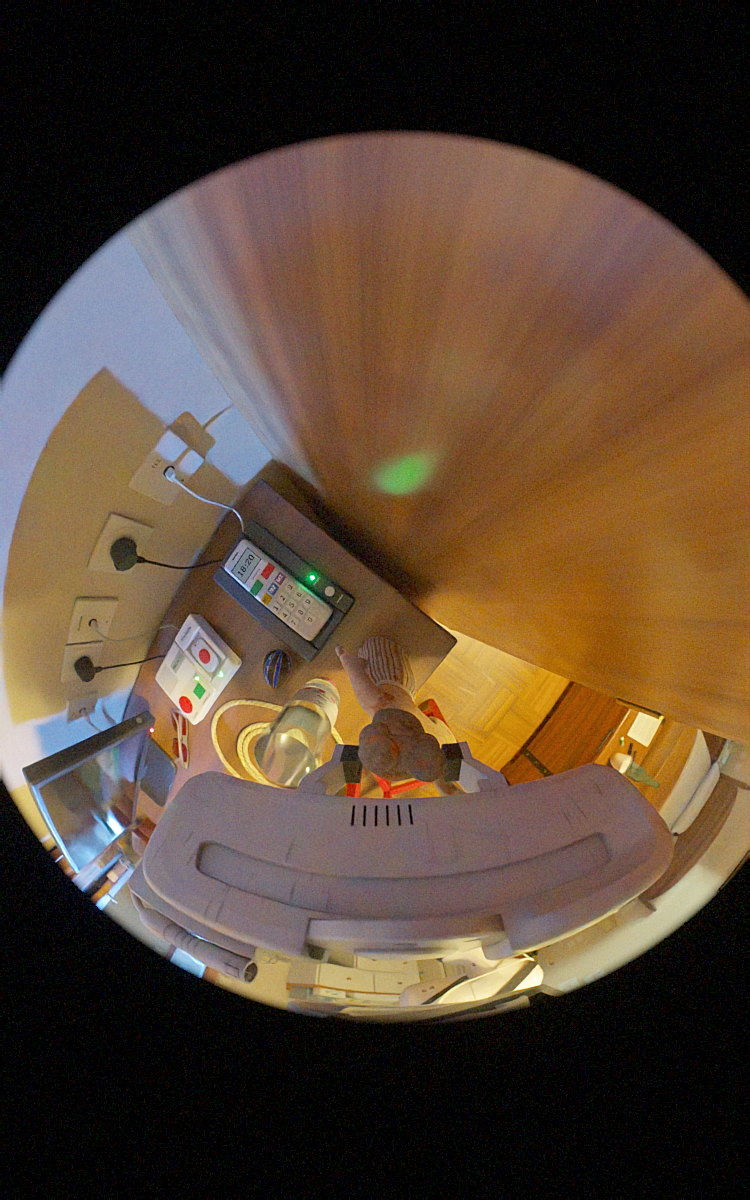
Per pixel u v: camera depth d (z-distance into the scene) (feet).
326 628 1.186
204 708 1.098
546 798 0.235
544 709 3.957
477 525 0.467
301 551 1.310
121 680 1.019
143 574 0.923
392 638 1.317
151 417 0.526
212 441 0.874
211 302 0.235
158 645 1.188
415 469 0.445
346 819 0.232
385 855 0.182
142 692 1.142
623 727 2.434
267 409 0.648
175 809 0.169
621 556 0.246
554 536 0.324
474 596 0.927
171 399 0.552
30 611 0.281
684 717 0.339
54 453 0.230
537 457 0.235
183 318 0.317
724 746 2.415
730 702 0.170
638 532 0.200
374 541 1.423
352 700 1.277
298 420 0.584
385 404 0.326
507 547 0.453
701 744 2.271
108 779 0.530
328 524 2.404
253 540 1.189
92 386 0.240
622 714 2.543
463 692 3.868
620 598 0.303
